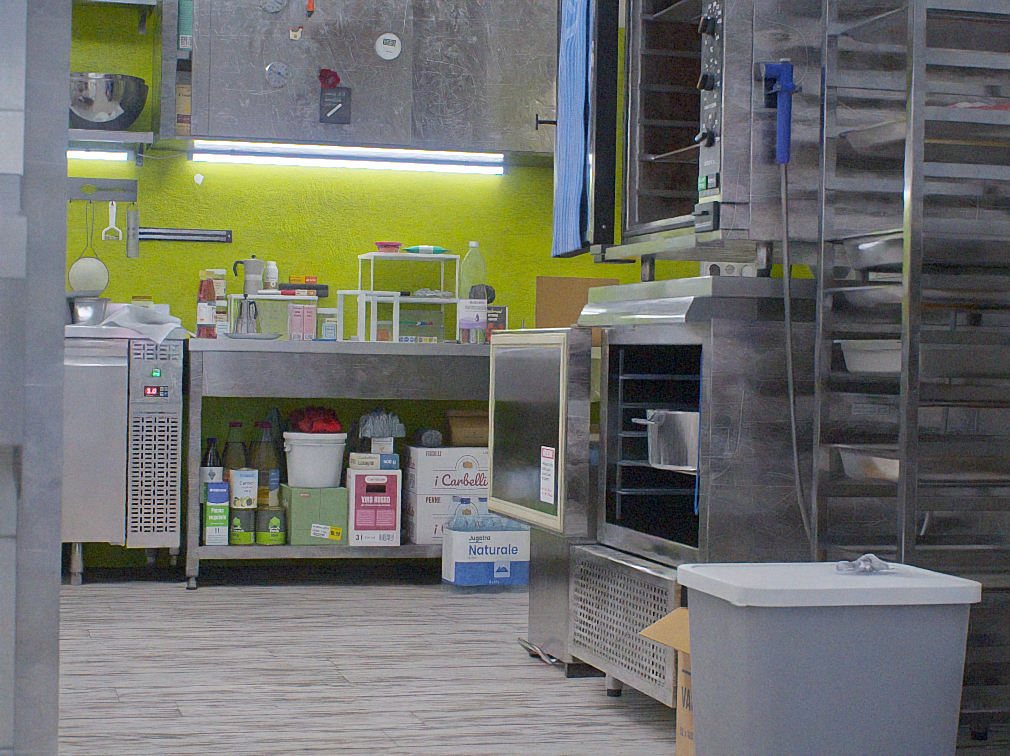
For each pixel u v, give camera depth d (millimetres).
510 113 6896
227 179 7008
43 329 1821
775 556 3862
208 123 6607
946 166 3350
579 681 4673
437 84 6828
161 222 6951
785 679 2875
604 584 4245
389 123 6755
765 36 3755
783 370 3860
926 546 3697
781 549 3865
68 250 6870
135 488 6319
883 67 3819
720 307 3824
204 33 6610
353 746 3842
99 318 6632
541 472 4674
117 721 4045
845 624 2894
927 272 3585
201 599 6066
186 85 6702
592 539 4511
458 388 6520
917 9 3302
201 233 6970
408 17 6767
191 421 6294
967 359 3389
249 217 7030
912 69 3303
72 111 6576
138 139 6631
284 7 6657
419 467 6535
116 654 4934
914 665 2927
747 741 2897
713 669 3022
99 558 6913
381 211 7153
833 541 3665
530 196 7295
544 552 4907
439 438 6566
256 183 7035
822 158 3659
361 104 6729
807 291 3784
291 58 6665
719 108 3747
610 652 4320
